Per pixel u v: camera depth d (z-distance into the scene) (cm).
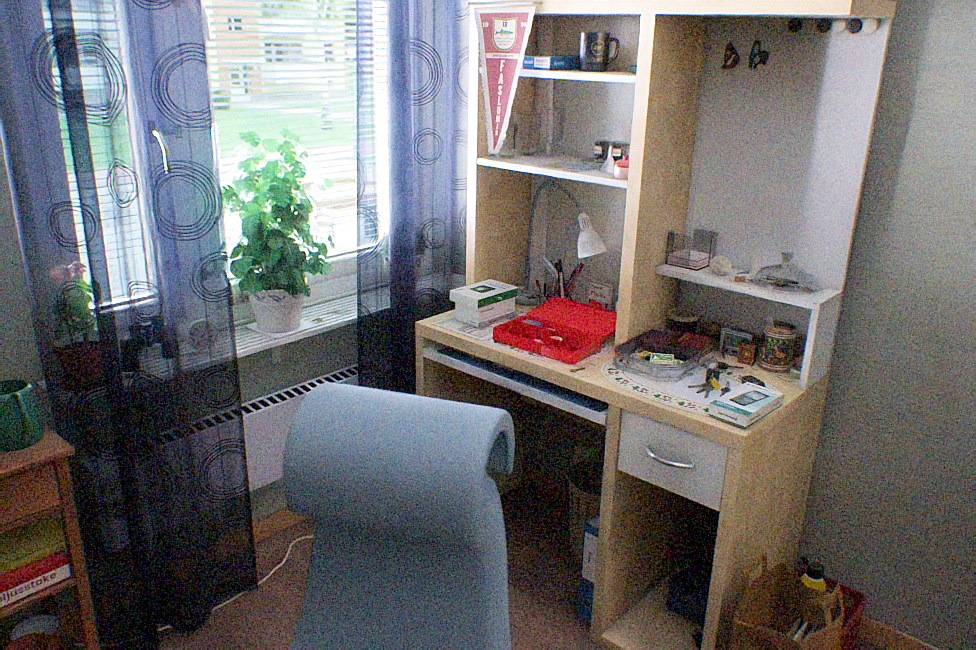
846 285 207.1
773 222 210.5
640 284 216.6
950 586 207.8
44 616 199.0
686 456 188.9
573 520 253.8
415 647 91.6
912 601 215.4
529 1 211.2
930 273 193.3
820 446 222.2
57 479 173.7
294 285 224.0
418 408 84.9
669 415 188.7
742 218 215.9
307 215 218.6
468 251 250.2
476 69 230.7
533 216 253.1
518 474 296.9
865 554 221.0
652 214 212.4
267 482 248.6
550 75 214.8
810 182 201.8
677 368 202.1
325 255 235.3
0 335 190.5
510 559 257.6
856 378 211.1
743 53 205.2
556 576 250.0
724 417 181.8
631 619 227.2
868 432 212.4
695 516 250.3
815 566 216.0
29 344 195.9
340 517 85.1
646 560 231.9
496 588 89.6
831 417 218.1
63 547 182.0
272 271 221.6
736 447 178.9
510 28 217.4
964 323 191.0
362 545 91.9
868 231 200.4
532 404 291.0
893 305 200.6
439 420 83.1
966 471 198.6
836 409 216.7
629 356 207.1
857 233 202.2
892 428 208.0
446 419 83.1
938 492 204.2
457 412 84.1
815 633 173.6
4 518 166.9
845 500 221.1
